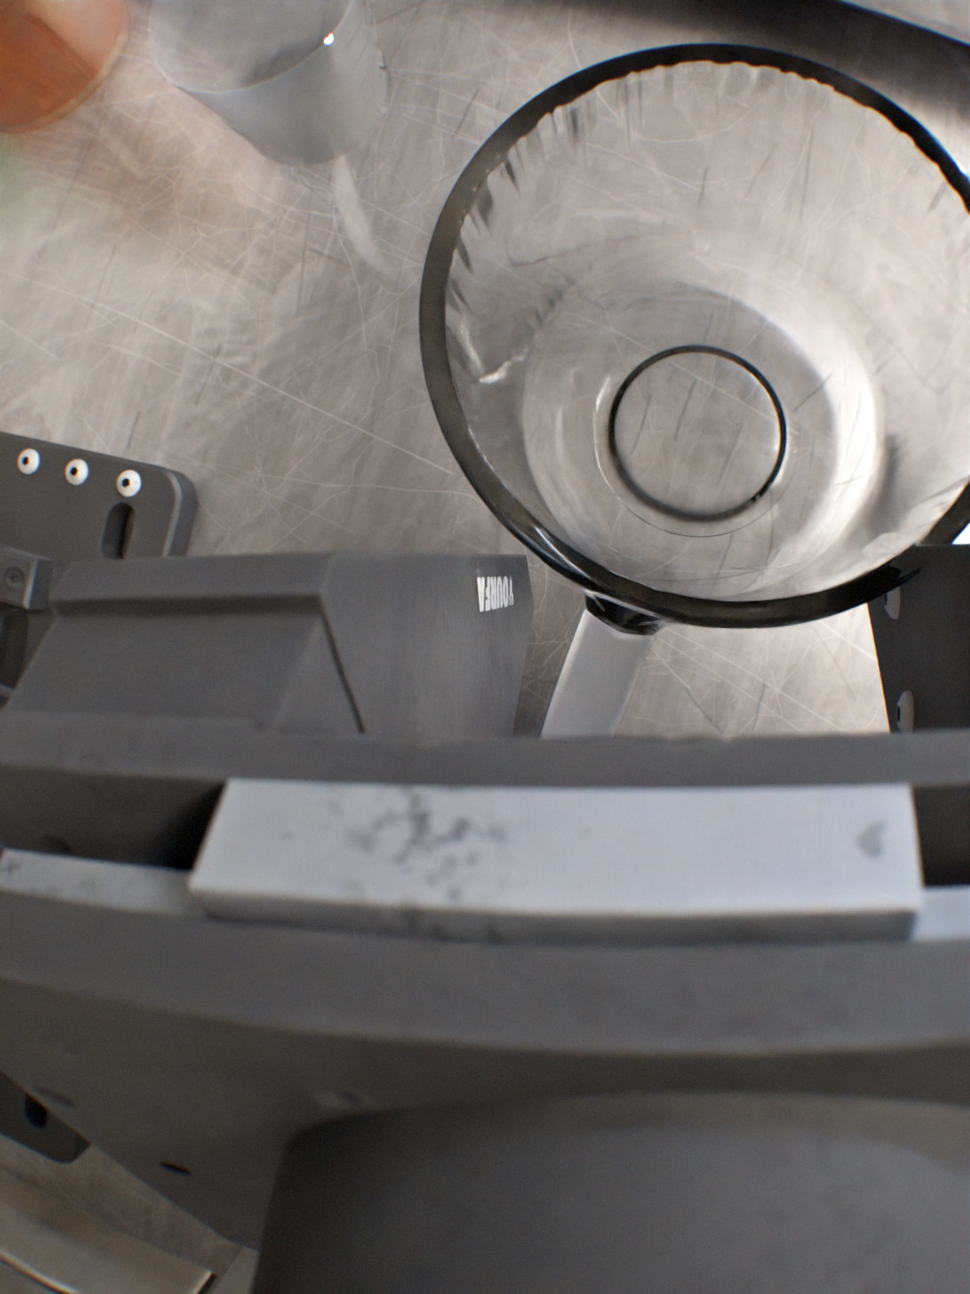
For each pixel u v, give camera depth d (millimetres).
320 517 231
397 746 62
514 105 225
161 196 237
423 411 228
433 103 227
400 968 50
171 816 66
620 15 221
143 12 239
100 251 239
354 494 230
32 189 243
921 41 211
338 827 58
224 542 234
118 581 82
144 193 238
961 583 99
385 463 229
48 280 242
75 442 240
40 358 242
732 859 52
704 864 53
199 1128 65
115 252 239
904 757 55
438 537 227
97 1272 242
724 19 218
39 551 230
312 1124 60
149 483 226
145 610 80
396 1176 51
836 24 214
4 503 231
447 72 227
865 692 215
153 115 238
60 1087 66
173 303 236
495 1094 51
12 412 243
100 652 78
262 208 233
